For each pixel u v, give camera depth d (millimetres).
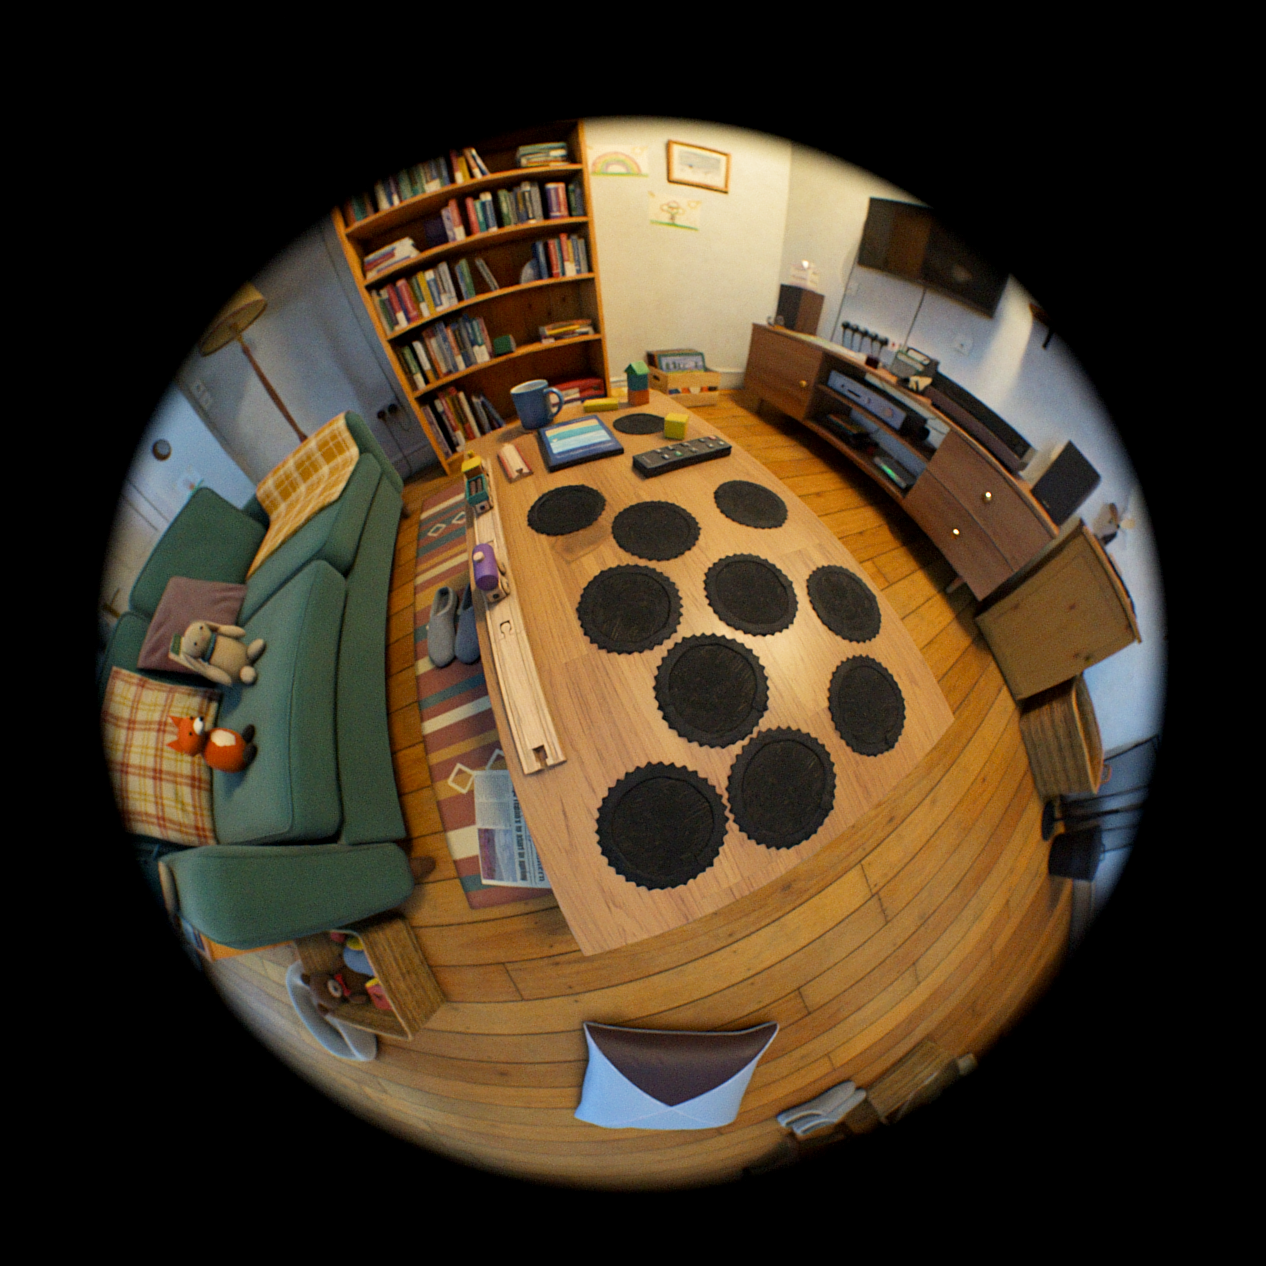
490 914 515
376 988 298
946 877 429
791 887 515
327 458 602
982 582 598
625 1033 341
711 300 946
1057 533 256
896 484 862
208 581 330
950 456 523
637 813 242
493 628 315
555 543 371
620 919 203
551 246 448
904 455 947
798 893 506
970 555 614
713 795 243
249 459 540
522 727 266
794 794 238
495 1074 256
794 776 244
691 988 425
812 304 684
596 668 300
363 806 406
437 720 717
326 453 587
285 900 144
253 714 282
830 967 398
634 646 304
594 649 308
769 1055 284
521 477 447
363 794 421
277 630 358
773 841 221
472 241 312
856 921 444
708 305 977
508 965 455
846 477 1098
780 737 259
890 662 283
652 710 280
